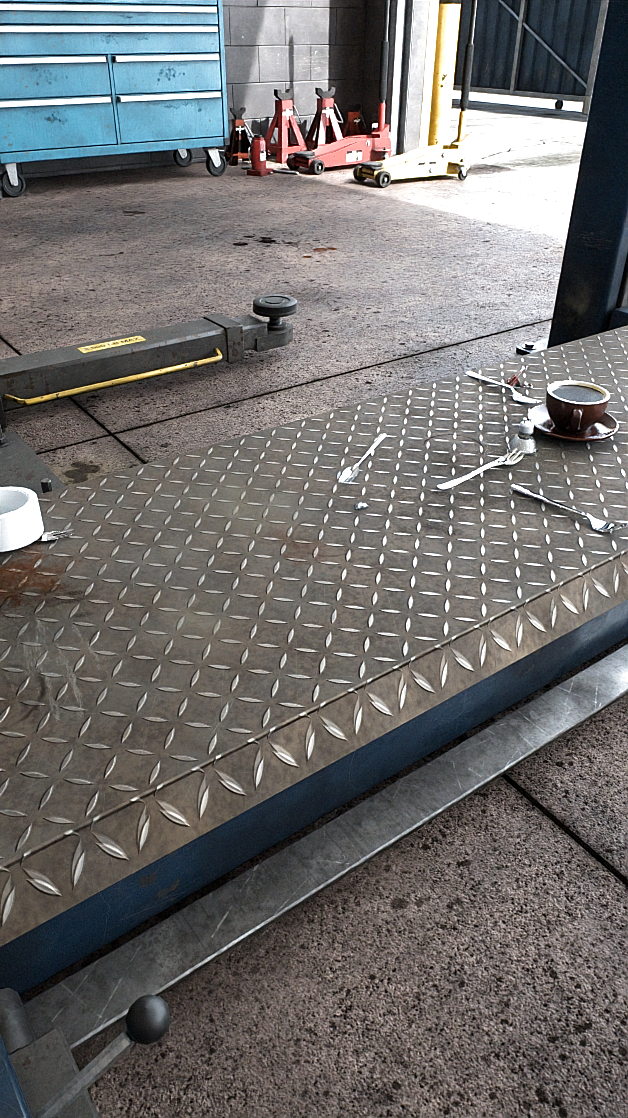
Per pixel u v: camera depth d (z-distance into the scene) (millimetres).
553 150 5646
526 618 978
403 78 5153
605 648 1109
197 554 1058
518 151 5592
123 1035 557
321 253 3118
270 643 908
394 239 3326
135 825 726
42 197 4054
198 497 1184
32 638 912
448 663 914
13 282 2752
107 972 719
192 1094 678
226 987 754
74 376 1819
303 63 5157
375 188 4330
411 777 907
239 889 789
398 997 747
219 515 1141
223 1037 717
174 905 823
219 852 792
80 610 956
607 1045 713
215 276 2832
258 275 2846
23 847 683
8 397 1736
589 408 1302
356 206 3909
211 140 4450
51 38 3780
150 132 4242
